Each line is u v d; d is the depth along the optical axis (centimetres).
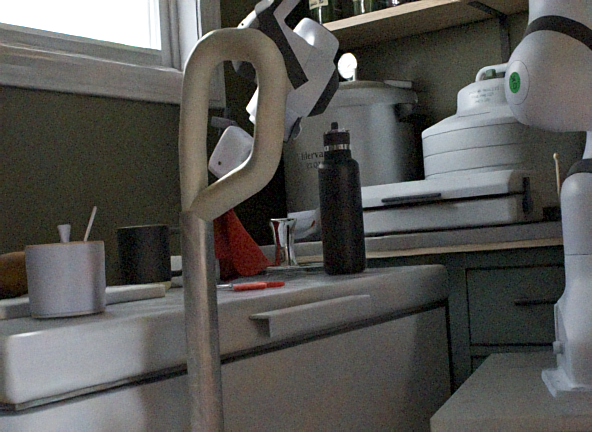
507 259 152.7
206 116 86.2
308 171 195.3
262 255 156.0
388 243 162.6
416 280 143.3
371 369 130.1
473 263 156.4
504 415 92.9
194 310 84.9
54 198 162.8
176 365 95.6
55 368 81.0
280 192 223.6
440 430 94.7
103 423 86.0
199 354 84.7
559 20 105.8
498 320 153.6
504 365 125.4
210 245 85.6
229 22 210.8
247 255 153.4
